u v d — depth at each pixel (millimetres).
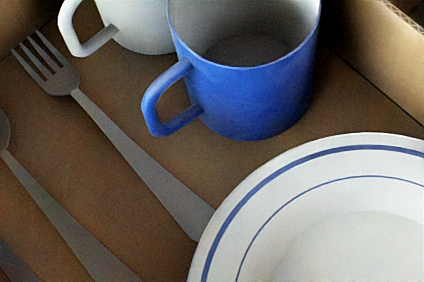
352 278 422
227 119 453
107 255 454
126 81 506
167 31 484
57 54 516
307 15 449
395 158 435
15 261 456
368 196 434
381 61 462
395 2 521
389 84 474
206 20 478
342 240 432
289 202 430
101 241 461
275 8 475
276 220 427
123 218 466
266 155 476
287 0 460
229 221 426
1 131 490
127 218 466
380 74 475
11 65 519
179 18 443
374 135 440
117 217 466
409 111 478
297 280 424
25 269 454
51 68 515
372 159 436
